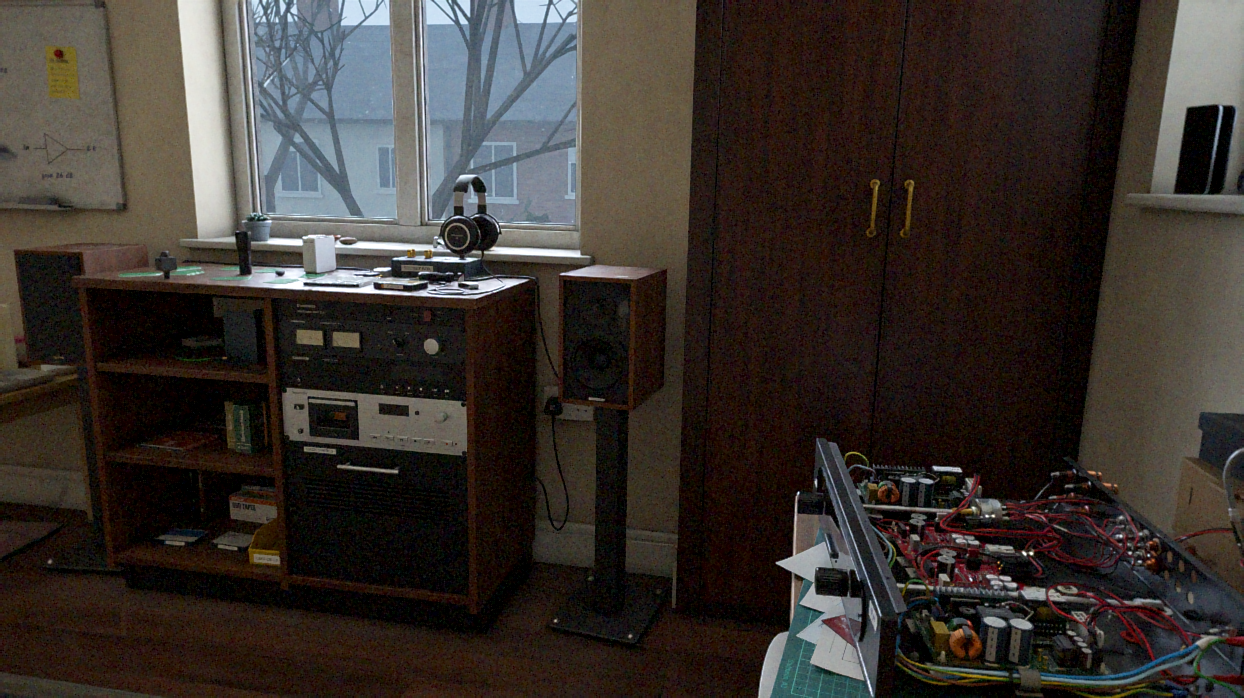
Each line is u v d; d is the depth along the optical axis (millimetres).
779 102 1921
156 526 2369
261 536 2229
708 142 1970
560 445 2422
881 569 681
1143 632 710
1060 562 836
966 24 1812
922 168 1883
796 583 829
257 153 2679
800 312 1999
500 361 2080
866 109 1885
